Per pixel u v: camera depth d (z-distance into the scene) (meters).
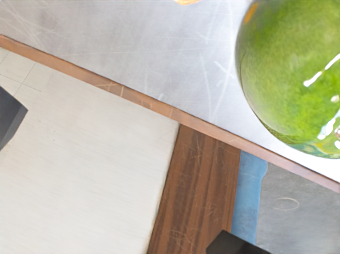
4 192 1.122
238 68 0.173
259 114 0.172
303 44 0.131
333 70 0.125
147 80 0.304
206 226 1.338
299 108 0.144
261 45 0.148
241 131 0.334
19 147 1.230
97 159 1.337
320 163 0.347
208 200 1.404
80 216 1.194
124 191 1.313
